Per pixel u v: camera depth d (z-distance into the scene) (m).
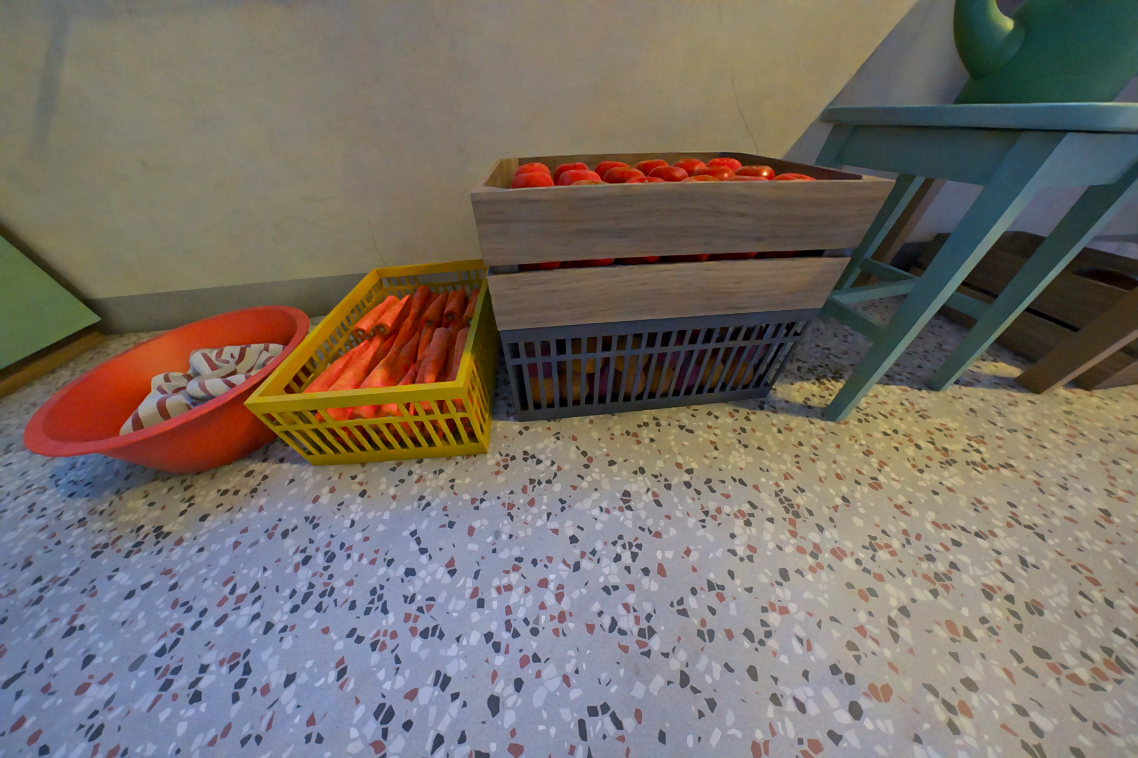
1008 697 0.245
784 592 0.320
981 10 0.293
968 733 0.232
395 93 0.544
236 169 0.592
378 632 0.304
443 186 0.660
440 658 0.288
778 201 0.311
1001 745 0.225
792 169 0.430
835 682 0.263
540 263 0.367
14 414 0.566
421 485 0.438
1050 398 0.516
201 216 0.641
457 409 0.441
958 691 0.251
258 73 0.502
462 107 0.570
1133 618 0.278
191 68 0.486
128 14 0.435
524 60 0.532
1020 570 0.319
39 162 0.541
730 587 0.328
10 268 0.607
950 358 0.513
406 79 0.533
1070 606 0.290
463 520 0.397
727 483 0.425
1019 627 0.281
